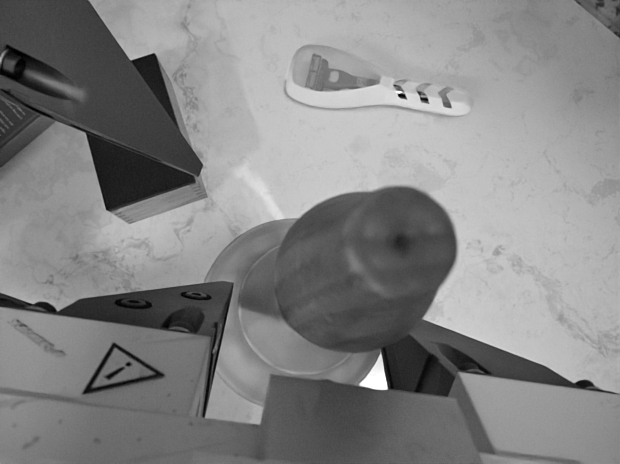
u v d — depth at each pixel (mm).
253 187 446
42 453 60
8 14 118
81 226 441
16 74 122
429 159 450
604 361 405
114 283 428
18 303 147
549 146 450
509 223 434
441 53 475
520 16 483
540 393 93
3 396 67
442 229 51
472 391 89
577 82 465
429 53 476
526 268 424
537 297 418
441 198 441
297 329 76
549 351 407
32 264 433
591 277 421
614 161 446
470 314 416
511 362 114
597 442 83
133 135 139
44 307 94
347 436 59
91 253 434
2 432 62
